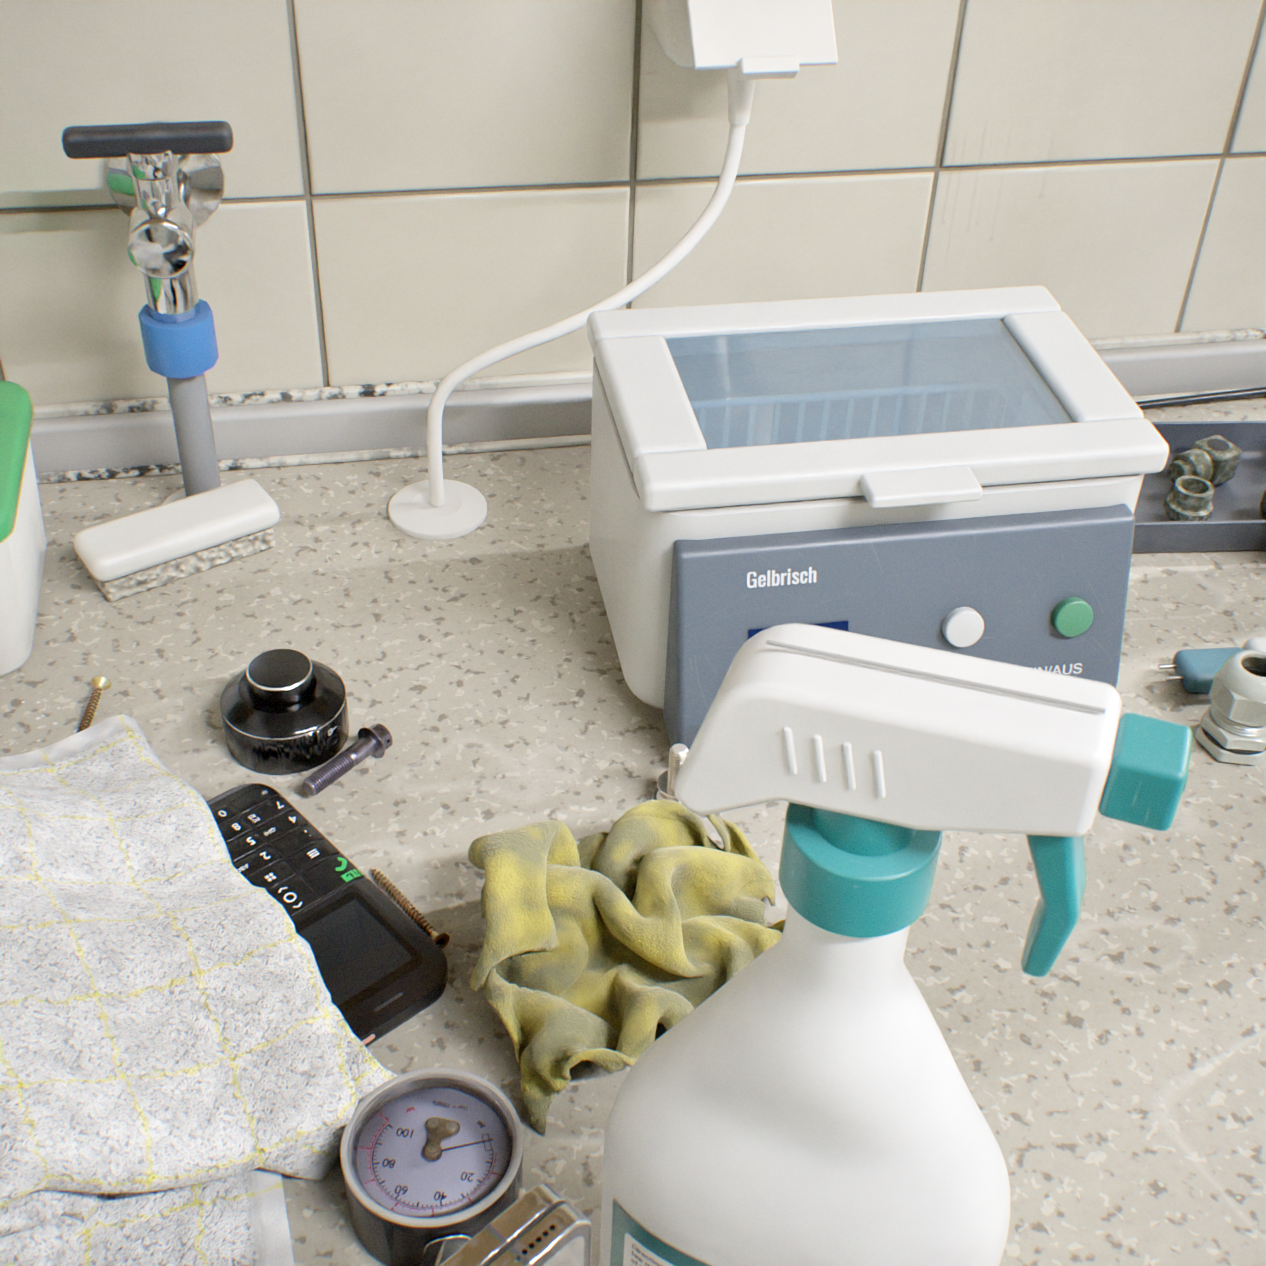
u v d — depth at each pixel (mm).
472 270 821
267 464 846
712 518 638
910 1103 386
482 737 700
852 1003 372
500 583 782
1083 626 676
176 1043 523
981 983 609
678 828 632
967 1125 403
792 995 378
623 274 838
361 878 621
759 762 339
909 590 660
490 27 748
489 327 843
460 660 738
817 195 830
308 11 729
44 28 714
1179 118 840
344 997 579
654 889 592
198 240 786
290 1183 536
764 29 686
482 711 713
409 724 705
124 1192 492
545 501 834
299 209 785
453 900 630
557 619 763
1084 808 318
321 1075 515
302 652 738
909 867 345
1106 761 312
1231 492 859
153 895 583
